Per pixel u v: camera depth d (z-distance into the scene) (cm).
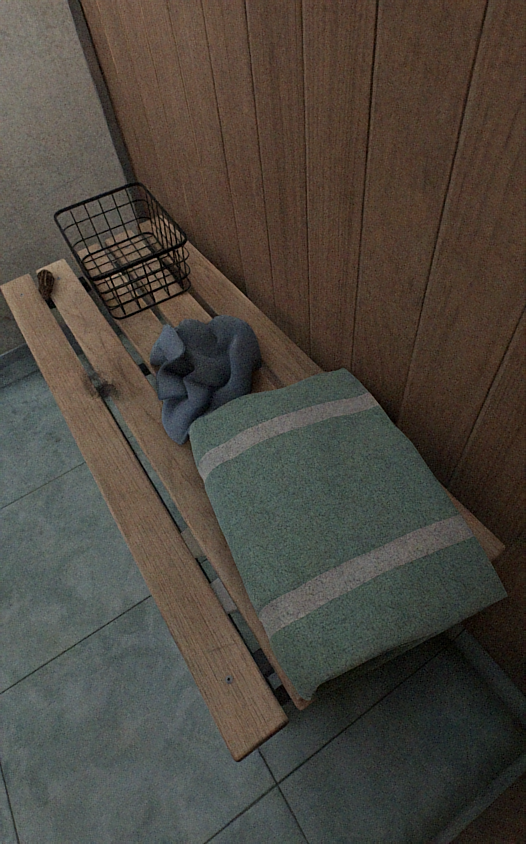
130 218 120.2
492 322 42.8
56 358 80.2
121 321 83.9
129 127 100.5
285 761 81.2
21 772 84.7
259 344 76.7
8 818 81.0
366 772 79.2
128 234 99.9
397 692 85.3
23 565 107.7
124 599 100.6
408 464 52.7
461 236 41.0
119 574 103.9
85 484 118.5
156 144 92.0
